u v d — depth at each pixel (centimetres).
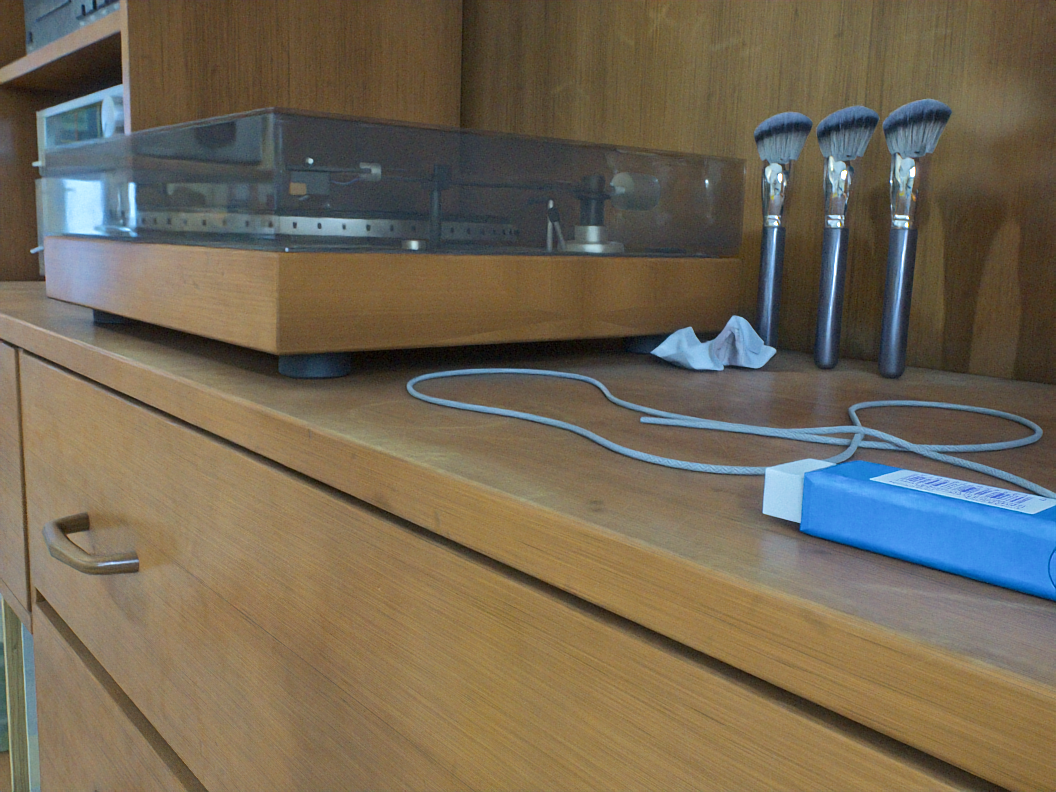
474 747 34.7
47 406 78.8
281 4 94.8
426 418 44.6
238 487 49.6
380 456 37.9
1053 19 60.7
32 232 137.1
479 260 57.3
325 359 54.9
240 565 50.1
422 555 36.4
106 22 94.7
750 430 43.0
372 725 40.5
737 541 27.6
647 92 87.2
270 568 47.2
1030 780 19.2
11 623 124.8
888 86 69.4
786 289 77.4
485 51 104.9
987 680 19.8
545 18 97.0
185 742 58.8
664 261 66.8
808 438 41.7
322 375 54.9
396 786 39.3
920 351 69.1
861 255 72.1
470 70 107.2
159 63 88.7
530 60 99.3
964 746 20.3
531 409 47.7
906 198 60.7
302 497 43.9
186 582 56.6
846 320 73.4
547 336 61.3
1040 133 61.8
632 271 65.1
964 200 65.8
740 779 25.3
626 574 27.7
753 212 79.3
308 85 97.6
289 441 44.1
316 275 51.0
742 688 25.1
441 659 36.0
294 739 46.6
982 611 22.8
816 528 27.8
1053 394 58.1
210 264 55.8
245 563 49.6
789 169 67.9
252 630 49.5
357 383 54.2
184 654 57.8
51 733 86.4
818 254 74.9
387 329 54.1
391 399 49.3
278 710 47.8
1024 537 23.7
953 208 66.4
